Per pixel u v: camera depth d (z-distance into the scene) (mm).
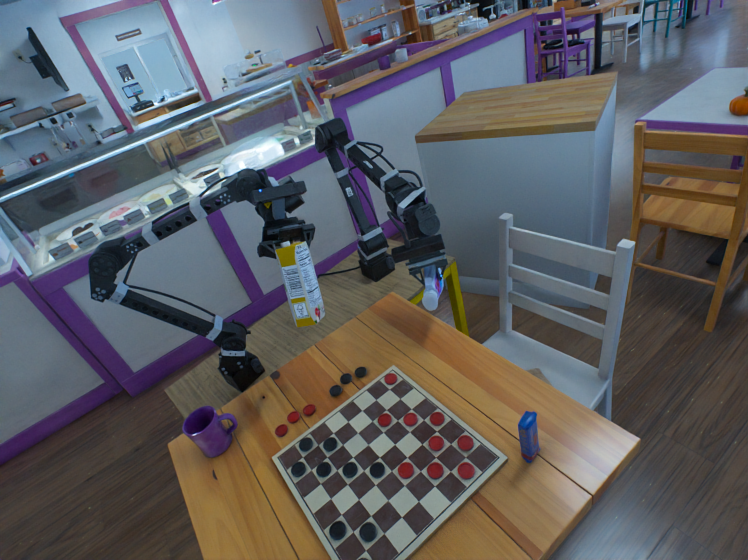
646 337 1827
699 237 2249
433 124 2026
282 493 869
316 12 5833
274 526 817
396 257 989
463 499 752
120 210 2707
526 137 1704
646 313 1933
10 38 4213
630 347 1808
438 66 2881
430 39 6532
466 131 1820
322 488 842
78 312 2128
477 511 740
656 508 1303
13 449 2279
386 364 1087
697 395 1557
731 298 1870
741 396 1509
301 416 1023
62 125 4139
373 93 2671
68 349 2281
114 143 2152
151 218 2222
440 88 2979
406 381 1008
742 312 1795
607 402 1269
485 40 3035
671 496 1318
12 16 4166
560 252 1155
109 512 1837
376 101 2725
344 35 5806
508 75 3310
